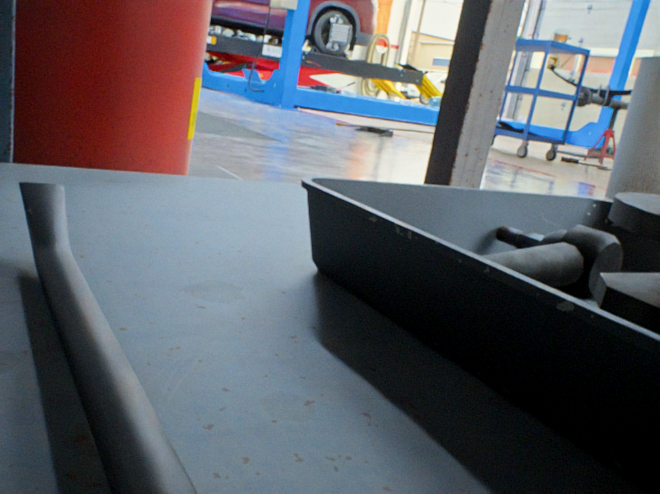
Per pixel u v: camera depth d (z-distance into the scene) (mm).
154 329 247
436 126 750
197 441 179
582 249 366
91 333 198
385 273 288
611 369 188
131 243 351
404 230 264
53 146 836
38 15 786
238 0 9846
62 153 838
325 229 331
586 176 4129
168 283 299
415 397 226
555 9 11010
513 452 200
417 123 8024
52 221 296
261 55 10131
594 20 10331
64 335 206
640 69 2915
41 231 287
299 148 3022
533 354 215
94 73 808
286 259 369
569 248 364
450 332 253
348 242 312
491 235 434
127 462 137
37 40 796
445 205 409
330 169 2470
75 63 801
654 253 445
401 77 11457
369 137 4415
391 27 14676
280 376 225
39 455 162
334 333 272
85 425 177
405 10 14693
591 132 8610
